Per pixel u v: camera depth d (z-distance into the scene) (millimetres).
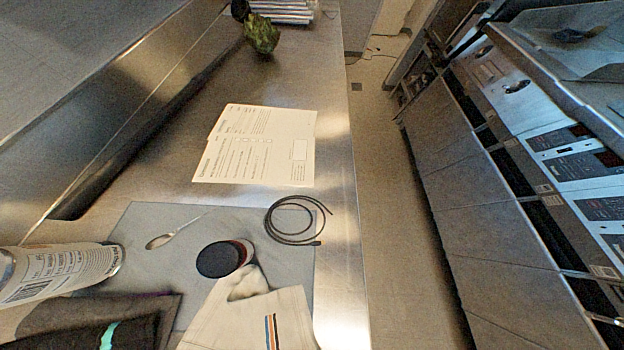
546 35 789
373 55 2412
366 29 2052
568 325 518
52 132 298
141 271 260
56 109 301
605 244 464
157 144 388
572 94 544
